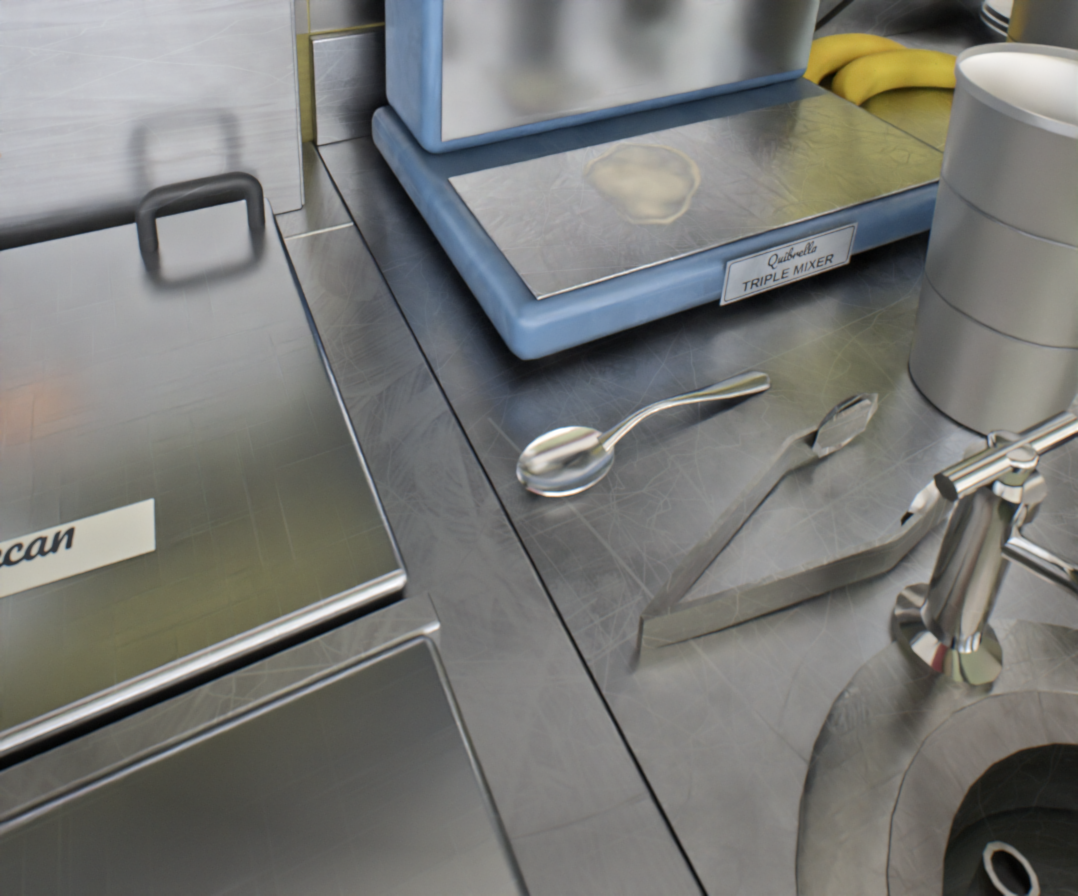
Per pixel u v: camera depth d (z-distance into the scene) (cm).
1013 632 31.1
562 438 38.5
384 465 37.5
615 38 56.5
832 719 28.3
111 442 34.9
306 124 64.2
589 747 27.5
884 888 24.3
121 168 49.8
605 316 42.7
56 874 22.1
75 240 47.6
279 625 28.2
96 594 29.0
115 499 32.4
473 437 39.0
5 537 30.9
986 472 26.4
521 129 56.1
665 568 33.3
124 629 27.9
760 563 33.6
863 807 26.0
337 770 24.4
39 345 39.9
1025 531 35.1
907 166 54.3
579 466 37.5
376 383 42.0
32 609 28.5
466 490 36.4
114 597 28.9
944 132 68.0
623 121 59.8
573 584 32.6
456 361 43.5
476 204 49.2
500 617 31.4
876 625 31.4
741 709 28.7
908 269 51.4
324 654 27.9
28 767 24.8
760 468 37.8
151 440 35.0
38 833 22.9
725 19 60.1
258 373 38.6
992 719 28.4
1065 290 35.3
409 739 25.1
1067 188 33.7
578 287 42.6
